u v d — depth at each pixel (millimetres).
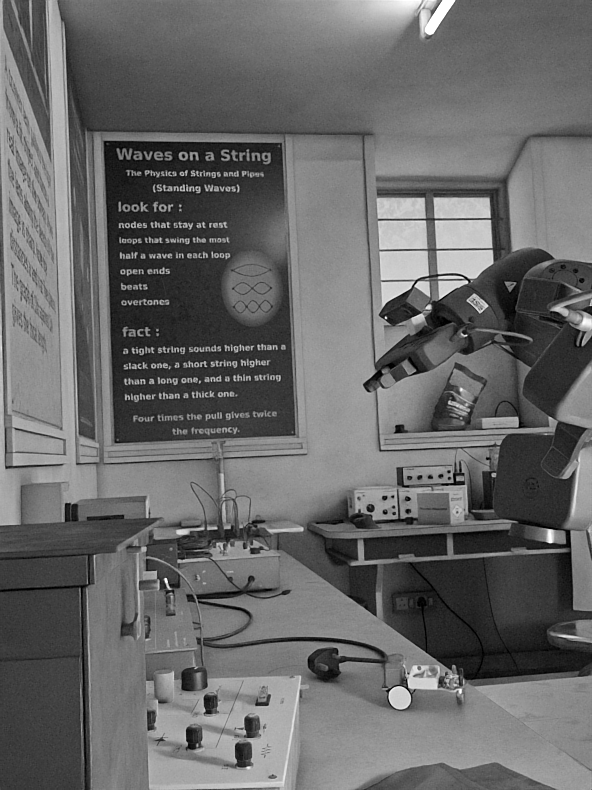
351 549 3269
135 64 3044
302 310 3715
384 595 3678
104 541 405
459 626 3716
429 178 4141
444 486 3527
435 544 3207
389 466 3722
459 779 754
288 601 1723
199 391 3620
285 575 2091
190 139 3697
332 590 1834
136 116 3499
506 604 3754
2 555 378
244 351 3660
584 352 543
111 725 425
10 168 1539
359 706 999
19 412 1543
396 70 3183
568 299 500
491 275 1231
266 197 3723
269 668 1194
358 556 3160
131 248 3622
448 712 962
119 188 3632
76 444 2634
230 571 1841
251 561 1851
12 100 1598
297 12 2736
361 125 3701
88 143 3631
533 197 3913
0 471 1352
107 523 523
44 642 379
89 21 2738
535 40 3002
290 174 3744
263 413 3653
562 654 3736
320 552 3651
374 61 3102
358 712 976
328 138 3788
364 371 3736
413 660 1202
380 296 3764
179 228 3658
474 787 738
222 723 718
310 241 3743
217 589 1832
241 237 3694
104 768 404
